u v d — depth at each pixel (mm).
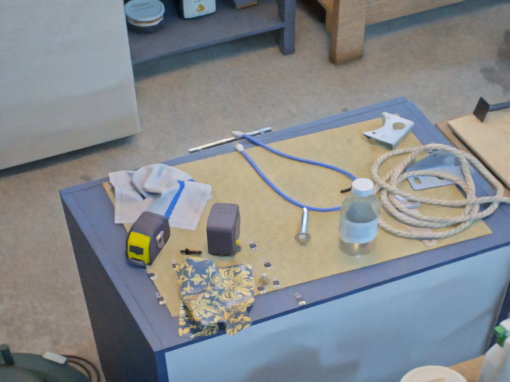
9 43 3136
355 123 2482
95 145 3679
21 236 3430
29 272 3340
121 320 2300
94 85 3379
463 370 2258
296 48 3984
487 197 2302
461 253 2243
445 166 2383
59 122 3447
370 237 2185
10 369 2509
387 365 2529
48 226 3455
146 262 2212
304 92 3837
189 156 2422
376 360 2489
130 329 2241
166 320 2141
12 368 2512
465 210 2296
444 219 2267
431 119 3750
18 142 3449
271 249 2247
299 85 3860
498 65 3921
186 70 3912
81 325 3215
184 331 2121
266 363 2315
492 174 2605
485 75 3888
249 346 2235
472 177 2351
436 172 2358
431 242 2257
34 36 3149
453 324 2490
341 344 2370
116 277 2208
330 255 2236
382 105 2522
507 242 2264
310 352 2348
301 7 4131
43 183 3571
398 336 2438
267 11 3877
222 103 3804
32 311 3248
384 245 2252
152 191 2296
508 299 2465
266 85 3861
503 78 3878
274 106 3794
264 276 2169
